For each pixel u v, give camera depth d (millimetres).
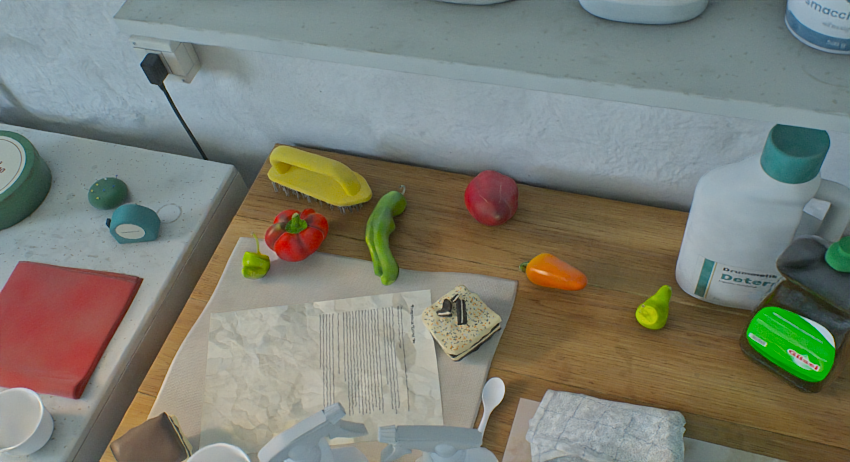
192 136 1293
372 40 761
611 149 1112
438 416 1024
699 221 948
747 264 967
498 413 1018
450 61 734
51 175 1348
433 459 778
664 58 705
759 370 1010
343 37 768
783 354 959
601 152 1123
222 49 1181
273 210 1243
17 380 1125
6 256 1266
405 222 1201
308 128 1285
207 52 1198
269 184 1273
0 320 1194
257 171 1445
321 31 777
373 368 1072
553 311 1090
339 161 1283
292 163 1191
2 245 1280
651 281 1098
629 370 1030
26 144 1314
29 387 1119
